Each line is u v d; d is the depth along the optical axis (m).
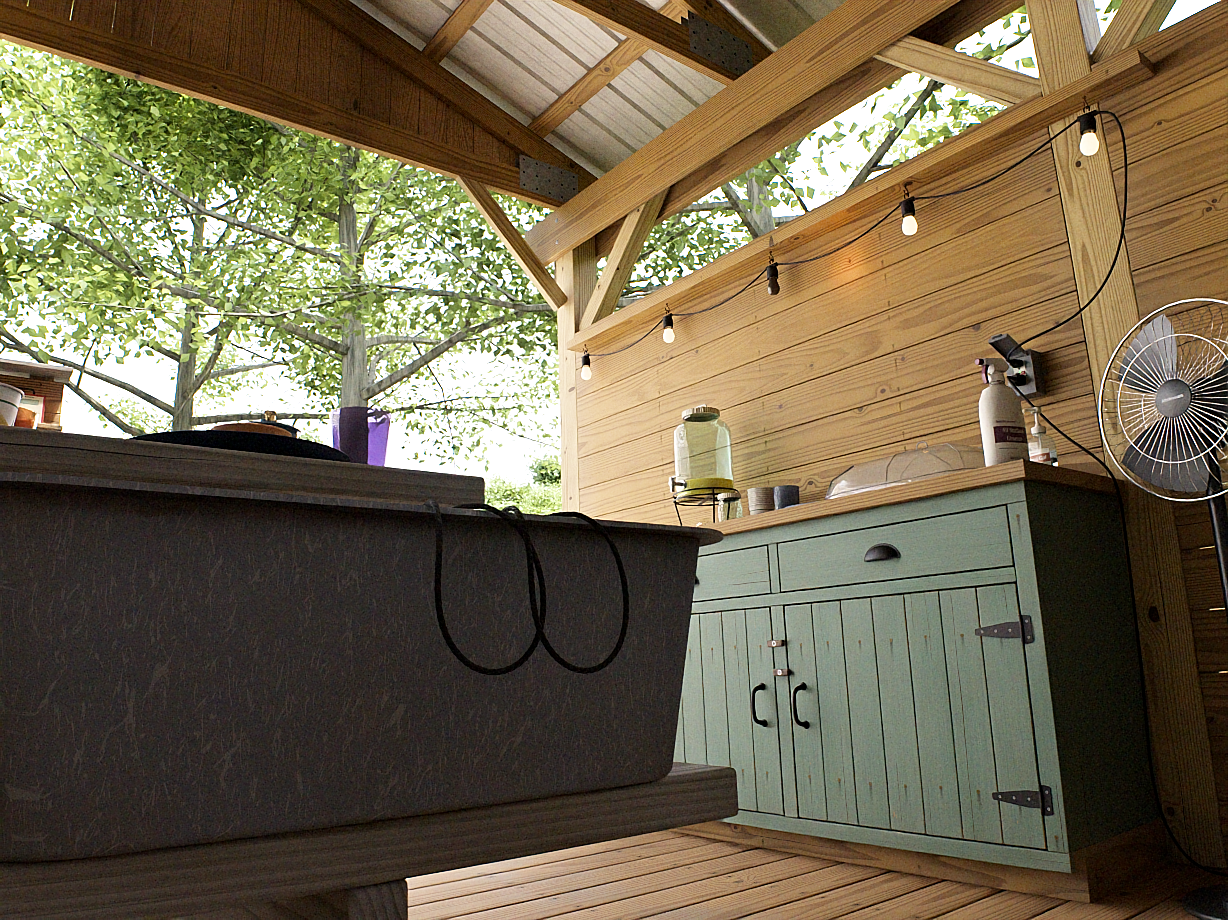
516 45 3.913
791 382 3.062
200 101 13.280
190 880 0.454
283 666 0.481
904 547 2.091
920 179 2.667
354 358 11.992
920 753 1.997
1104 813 1.825
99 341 14.199
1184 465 1.785
